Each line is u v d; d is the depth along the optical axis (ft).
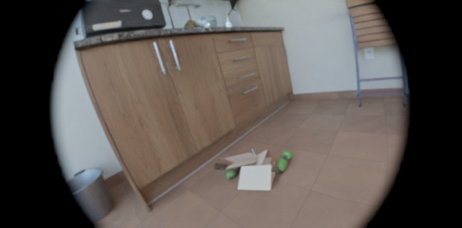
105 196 2.699
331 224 1.596
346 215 1.624
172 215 2.389
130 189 3.363
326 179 2.276
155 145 2.689
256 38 4.736
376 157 2.298
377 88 4.412
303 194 2.155
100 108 2.122
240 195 2.486
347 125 3.548
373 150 2.478
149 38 2.633
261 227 1.853
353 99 4.919
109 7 2.334
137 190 2.447
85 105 3.258
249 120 4.806
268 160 3.177
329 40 4.929
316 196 2.049
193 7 5.246
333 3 4.410
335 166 2.467
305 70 5.870
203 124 3.389
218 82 3.687
